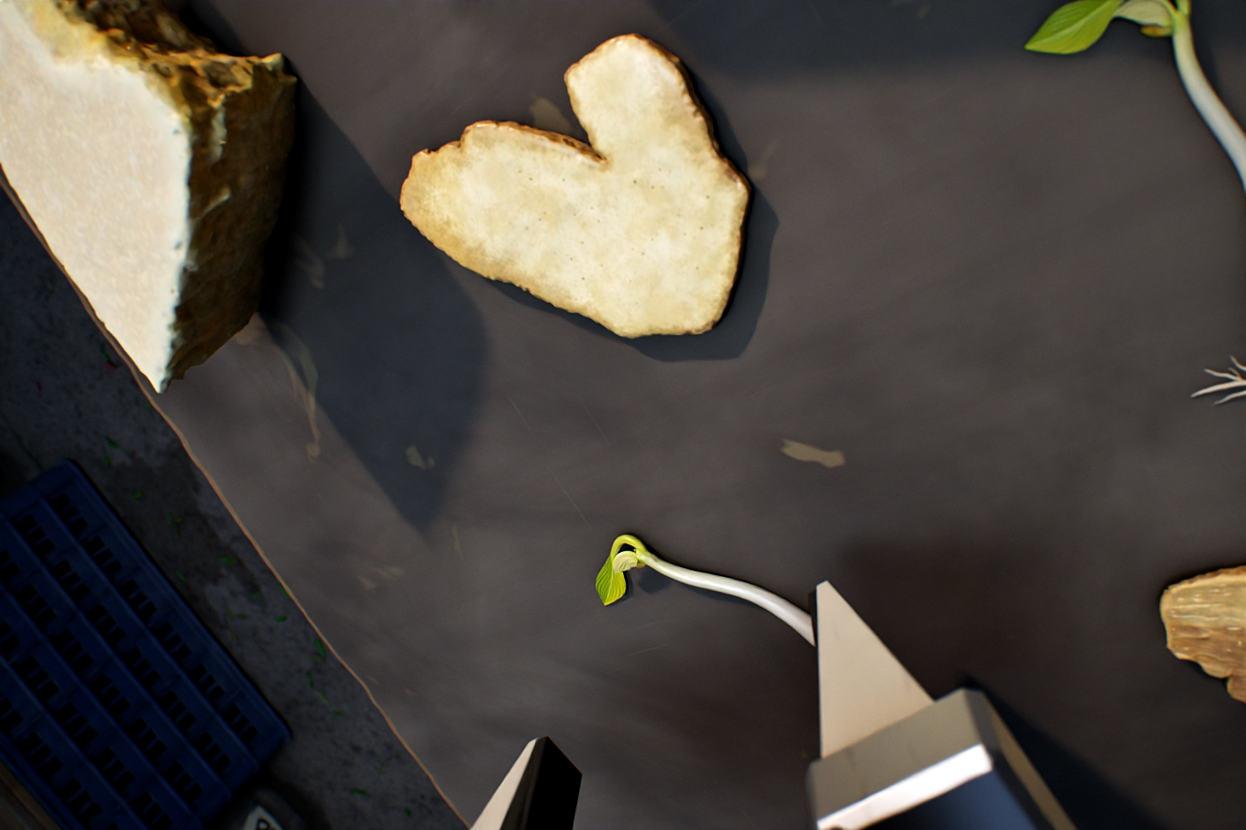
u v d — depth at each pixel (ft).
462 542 0.698
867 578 0.580
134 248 0.553
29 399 5.259
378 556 0.740
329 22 0.558
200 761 5.151
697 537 0.615
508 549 0.683
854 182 0.483
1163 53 0.405
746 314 0.537
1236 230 0.423
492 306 0.600
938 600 0.568
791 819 0.692
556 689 0.727
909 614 0.579
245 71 0.548
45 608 4.896
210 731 5.271
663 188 0.506
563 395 0.608
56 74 0.520
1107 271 0.454
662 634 0.662
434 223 0.571
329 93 0.579
